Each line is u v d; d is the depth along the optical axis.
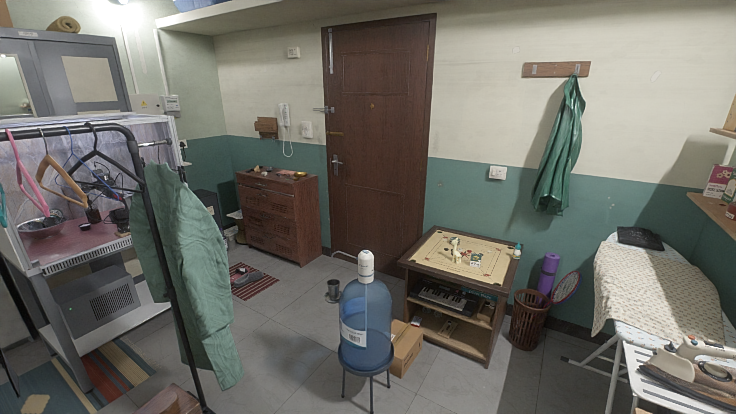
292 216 2.849
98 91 2.079
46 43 1.817
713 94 1.469
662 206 1.708
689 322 1.035
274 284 2.780
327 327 2.275
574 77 1.712
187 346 1.393
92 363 1.934
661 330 1.002
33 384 1.776
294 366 1.947
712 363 0.786
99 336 1.845
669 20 1.473
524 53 1.836
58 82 1.899
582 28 1.659
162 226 1.259
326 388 1.801
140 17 2.625
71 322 1.784
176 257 1.269
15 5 2.001
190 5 2.532
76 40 1.931
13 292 2.213
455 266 1.918
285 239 3.005
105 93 2.114
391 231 2.745
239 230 3.491
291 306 2.496
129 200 1.584
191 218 1.130
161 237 1.293
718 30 1.395
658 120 1.609
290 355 2.029
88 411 1.634
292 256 3.029
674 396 0.792
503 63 1.909
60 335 1.577
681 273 1.322
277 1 1.990
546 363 1.962
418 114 2.294
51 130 0.883
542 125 1.902
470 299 1.997
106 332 1.878
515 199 2.119
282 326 2.282
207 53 3.178
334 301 1.645
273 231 3.067
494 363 1.967
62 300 1.762
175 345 2.096
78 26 1.939
